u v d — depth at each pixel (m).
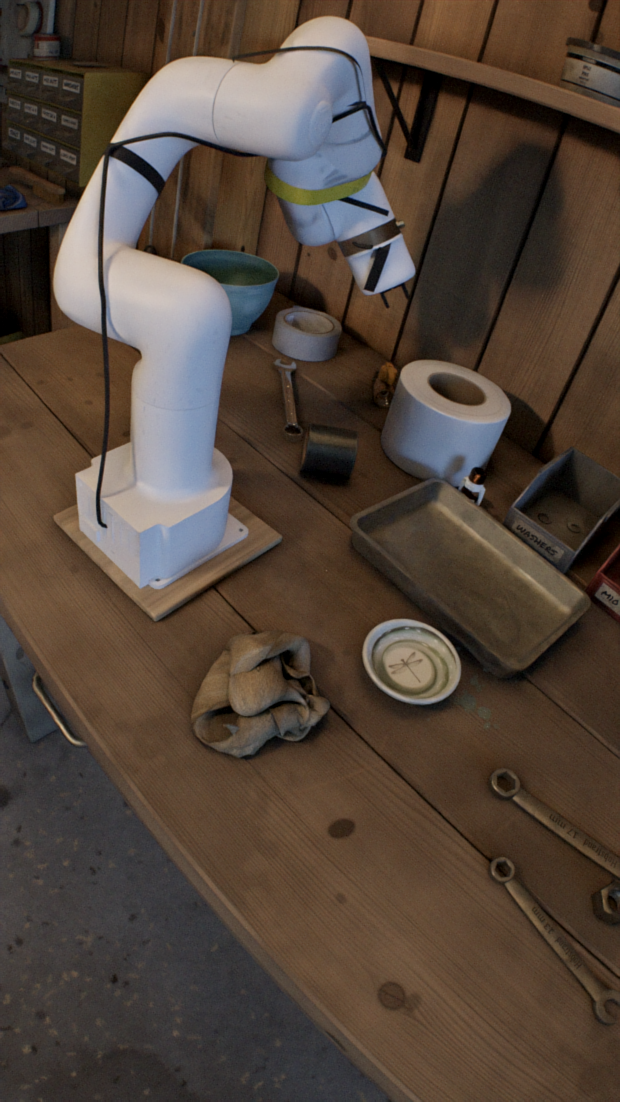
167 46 0.926
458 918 0.438
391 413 0.837
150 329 0.480
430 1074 0.349
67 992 0.968
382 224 0.701
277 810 0.481
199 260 1.023
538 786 0.536
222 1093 0.890
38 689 0.615
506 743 0.565
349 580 0.680
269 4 0.846
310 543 0.709
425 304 0.984
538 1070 0.355
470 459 0.807
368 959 0.406
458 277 0.920
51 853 1.157
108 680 0.536
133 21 1.182
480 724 0.576
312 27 0.456
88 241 0.488
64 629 0.563
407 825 0.491
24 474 0.701
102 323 0.489
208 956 1.077
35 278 2.051
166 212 1.111
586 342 0.817
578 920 0.447
